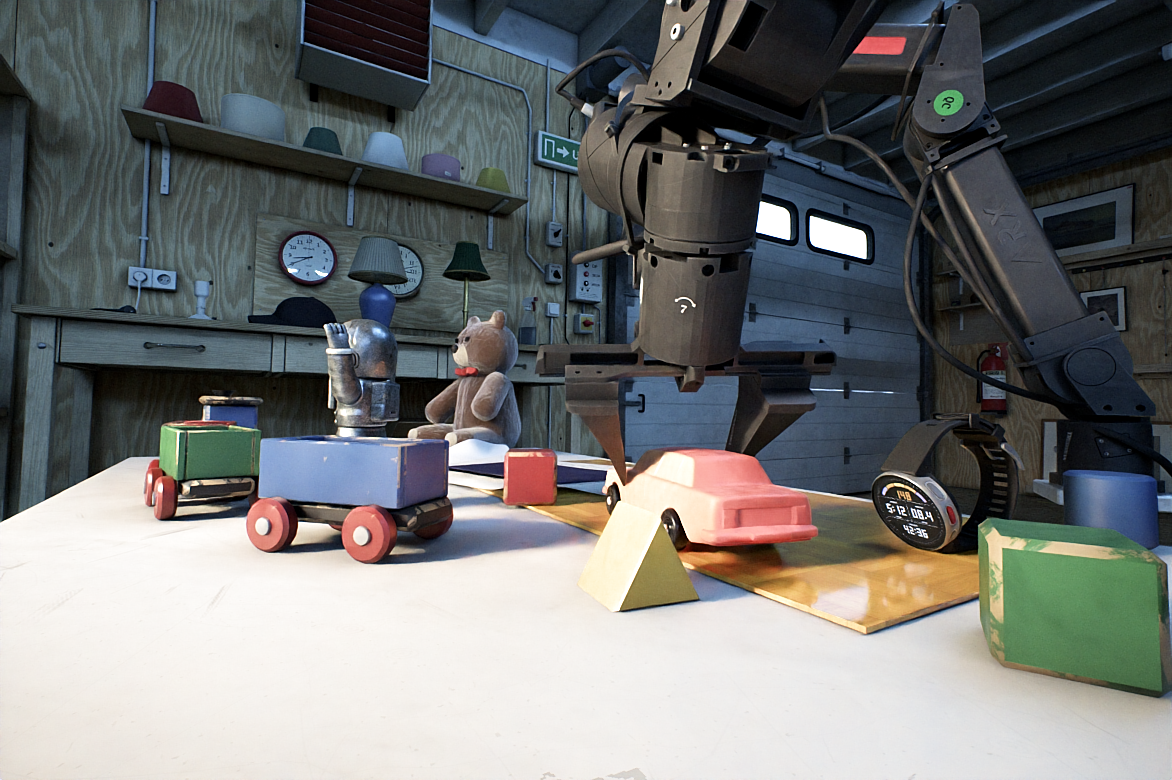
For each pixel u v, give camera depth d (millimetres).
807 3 236
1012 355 549
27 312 1510
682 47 245
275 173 2357
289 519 291
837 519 394
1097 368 475
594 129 328
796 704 151
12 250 1875
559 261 3052
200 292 1840
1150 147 3715
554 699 152
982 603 198
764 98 267
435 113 2721
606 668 170
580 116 3151
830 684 163
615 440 330
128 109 1923
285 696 151
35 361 1536
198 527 348
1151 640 159
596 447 3136
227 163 2269
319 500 293
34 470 1528
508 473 427
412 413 2619
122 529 340
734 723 142
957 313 4827
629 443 3195
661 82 257
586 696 154
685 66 243
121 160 2097
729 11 230
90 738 132
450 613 213
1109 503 322
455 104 2775
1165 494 466
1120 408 468
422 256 2654
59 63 2020
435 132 2718
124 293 2087
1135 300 3888
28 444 1524
